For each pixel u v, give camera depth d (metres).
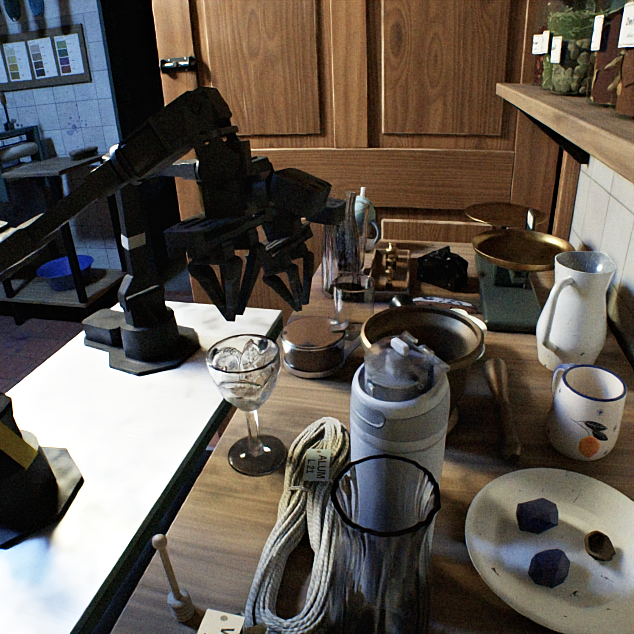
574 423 0.556
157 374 1.035
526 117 1.175
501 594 0.412
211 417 0.906
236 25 1.229
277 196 0.444
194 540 0.504
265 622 0.395
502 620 0.409
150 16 4.886
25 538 0.660
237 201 0.471
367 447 0.350
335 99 1.261
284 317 1.599
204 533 0.512
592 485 0.516
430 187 1.310
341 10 1.158
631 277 0.825
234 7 1.209
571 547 0.464
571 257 0.733
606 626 0.380
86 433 0.868
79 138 2.770
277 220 0.718
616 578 0.429
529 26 1.082
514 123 1.200
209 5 1.219
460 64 1.160
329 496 0.528
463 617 0.415
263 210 0.548
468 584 0.444
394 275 1.079
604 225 0.978
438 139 1.261
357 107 1.258
